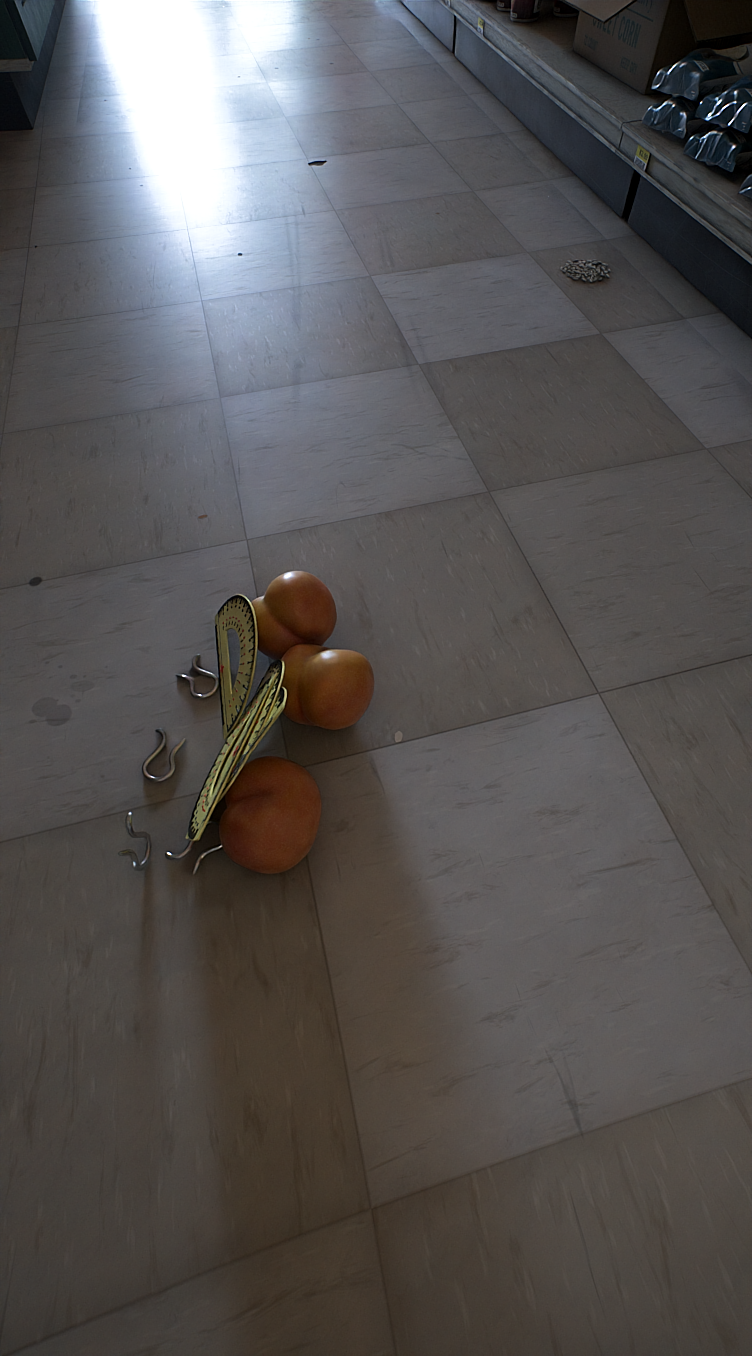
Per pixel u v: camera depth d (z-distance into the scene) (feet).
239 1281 1.198
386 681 1.965
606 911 1.551
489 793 1.740
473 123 5.014
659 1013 1.423
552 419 2.735
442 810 1.716
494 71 5.272
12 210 4.202
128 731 1.885
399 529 2.358
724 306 3.177
